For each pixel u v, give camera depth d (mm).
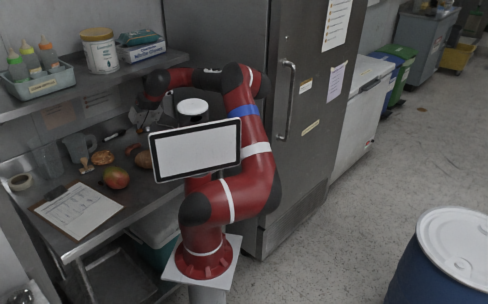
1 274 1057
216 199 971
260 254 2091
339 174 2901
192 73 1457
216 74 1373
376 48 4045
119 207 1389
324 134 2024
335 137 2168
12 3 1308
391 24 4100
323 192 2447
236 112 1097
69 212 1366
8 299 1024
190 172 1003
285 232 2225
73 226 1306
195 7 1577
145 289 1835
